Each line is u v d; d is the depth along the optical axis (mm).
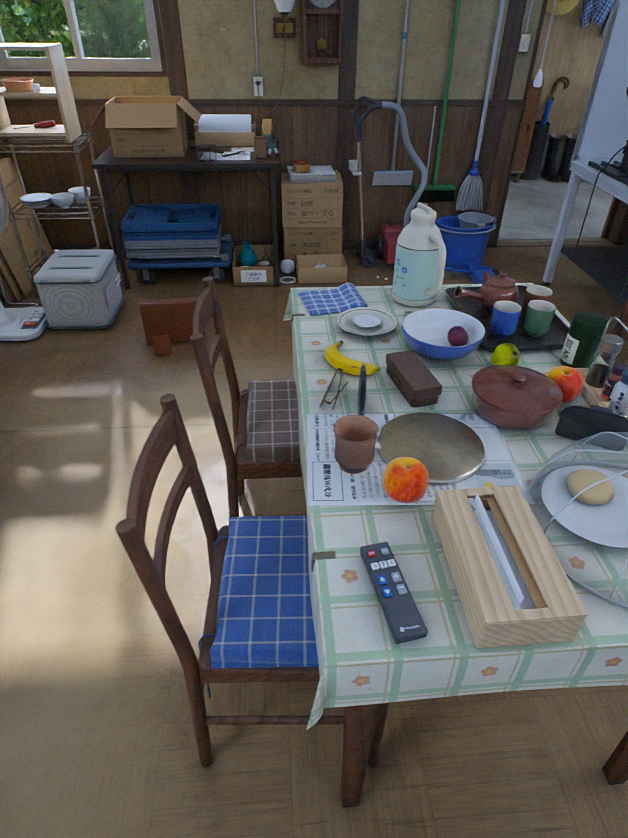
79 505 2028
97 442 2312
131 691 1491
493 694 1496
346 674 795
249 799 1294
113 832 1241
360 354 1458
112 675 1525
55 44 2767
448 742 1398
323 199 3555
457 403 1288
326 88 3460
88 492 2081
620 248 3514
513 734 1415
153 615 1673
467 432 1176
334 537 966
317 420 1230
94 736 1400
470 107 3586
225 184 3756
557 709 1466
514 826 1258
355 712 986
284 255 3766
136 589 1745
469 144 3721
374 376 1375
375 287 1793
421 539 965
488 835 1244
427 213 1549
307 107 3516
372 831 1248
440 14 3276
